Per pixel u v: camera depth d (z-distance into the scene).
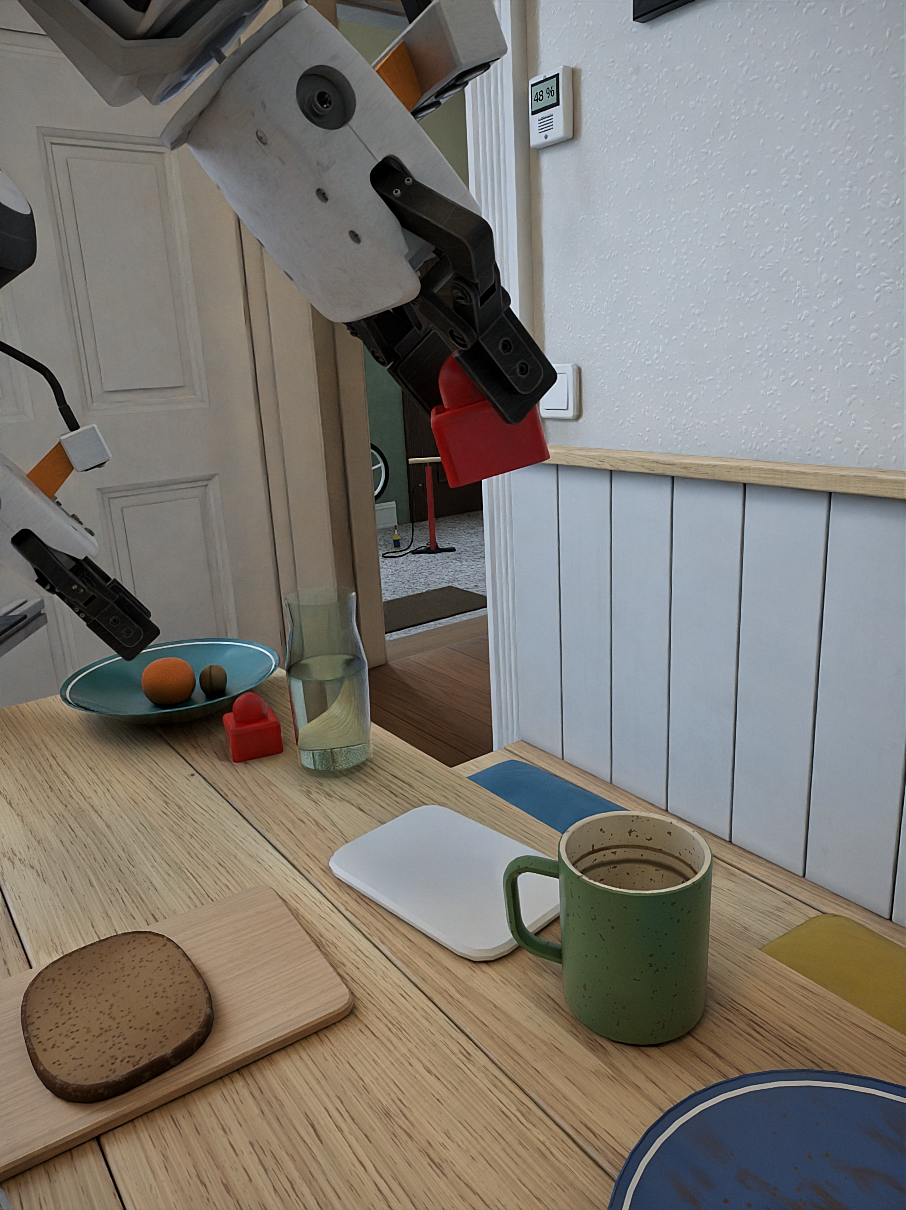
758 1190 0.366
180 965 0.512
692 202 1.070
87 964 0.518
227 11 0.294
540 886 0.581
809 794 1.053
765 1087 0.404
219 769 0.795
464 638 3.485
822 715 1.014
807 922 0.969
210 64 0.349
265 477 2.270
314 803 0.725
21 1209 0.385
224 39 0.337
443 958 0.530
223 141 0.323
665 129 1.081
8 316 1.813
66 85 1.789
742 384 1.065
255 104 0.298
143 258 1.949
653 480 1.149
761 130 0.979
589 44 1.149
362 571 3.109
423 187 0.313
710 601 1.113
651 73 1.081
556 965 0.519
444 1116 0.420
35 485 0.585
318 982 0.504
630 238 1.159
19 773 0.809
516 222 1.286
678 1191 0.362
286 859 0.651
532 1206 0.374
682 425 1.152
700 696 1.159
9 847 0.682
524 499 1.372
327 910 0.583
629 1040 0.452
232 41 0.345
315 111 0.305
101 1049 0.451
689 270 1.094
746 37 0.971
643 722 1.257
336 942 0.550
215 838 0.679
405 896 0.578
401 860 0.620
